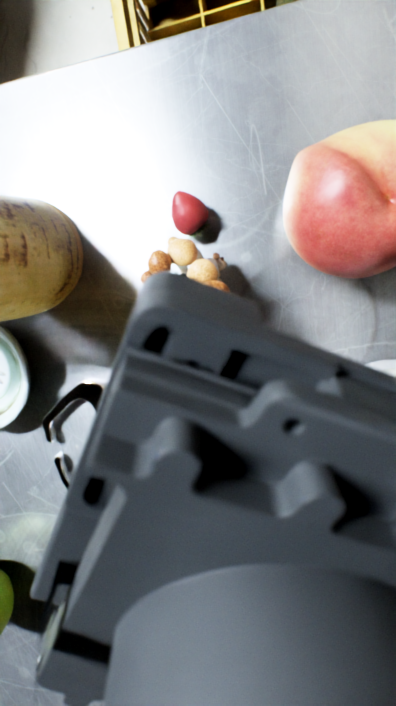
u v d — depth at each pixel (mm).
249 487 57
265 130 261
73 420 333
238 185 271
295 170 216
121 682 59
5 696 417
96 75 273
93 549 67
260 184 268
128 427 54
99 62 271
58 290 274
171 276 68
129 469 51
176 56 261
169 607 60
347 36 242
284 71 252
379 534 59
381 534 59
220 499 53
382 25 238
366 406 58
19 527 367
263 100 257
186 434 50
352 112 250
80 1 1044
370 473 57
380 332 274
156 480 51
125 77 270
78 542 98
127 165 282
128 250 294
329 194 195
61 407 322
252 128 262
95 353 317
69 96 279
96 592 65
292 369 62
